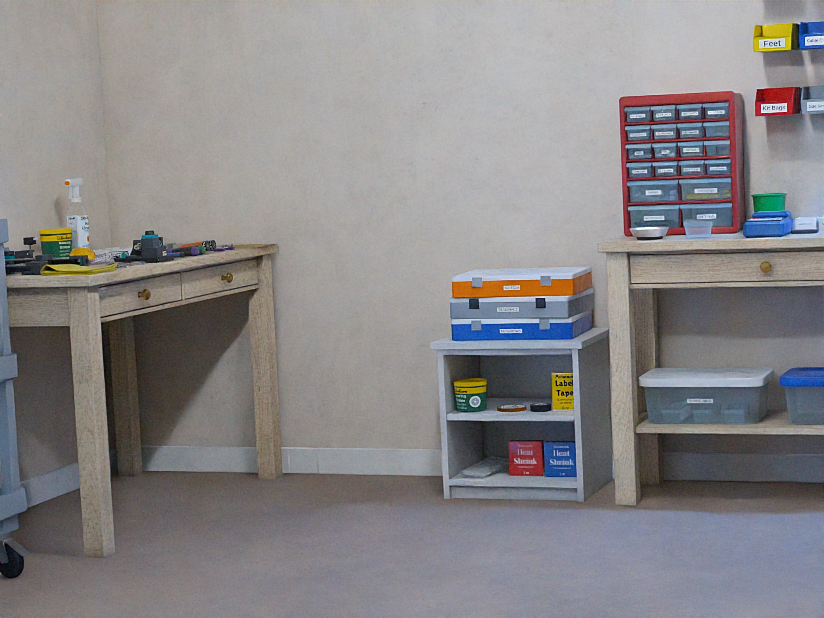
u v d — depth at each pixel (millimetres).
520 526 5071
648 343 5521
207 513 5455
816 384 5123
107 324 6164
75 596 4515
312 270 5961
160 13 6048
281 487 5810
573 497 5388
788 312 5468
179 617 4266
